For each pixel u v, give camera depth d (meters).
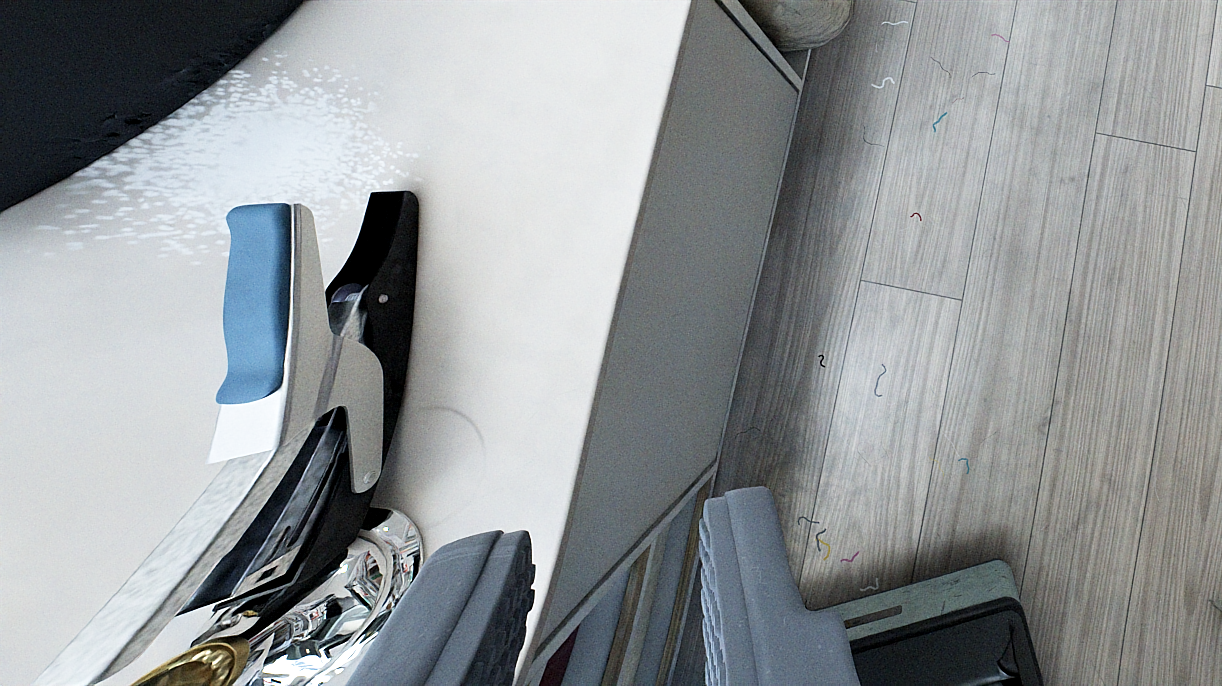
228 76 0.362
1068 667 1.084
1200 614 1.096
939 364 1.147
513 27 0.367
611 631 0.784
